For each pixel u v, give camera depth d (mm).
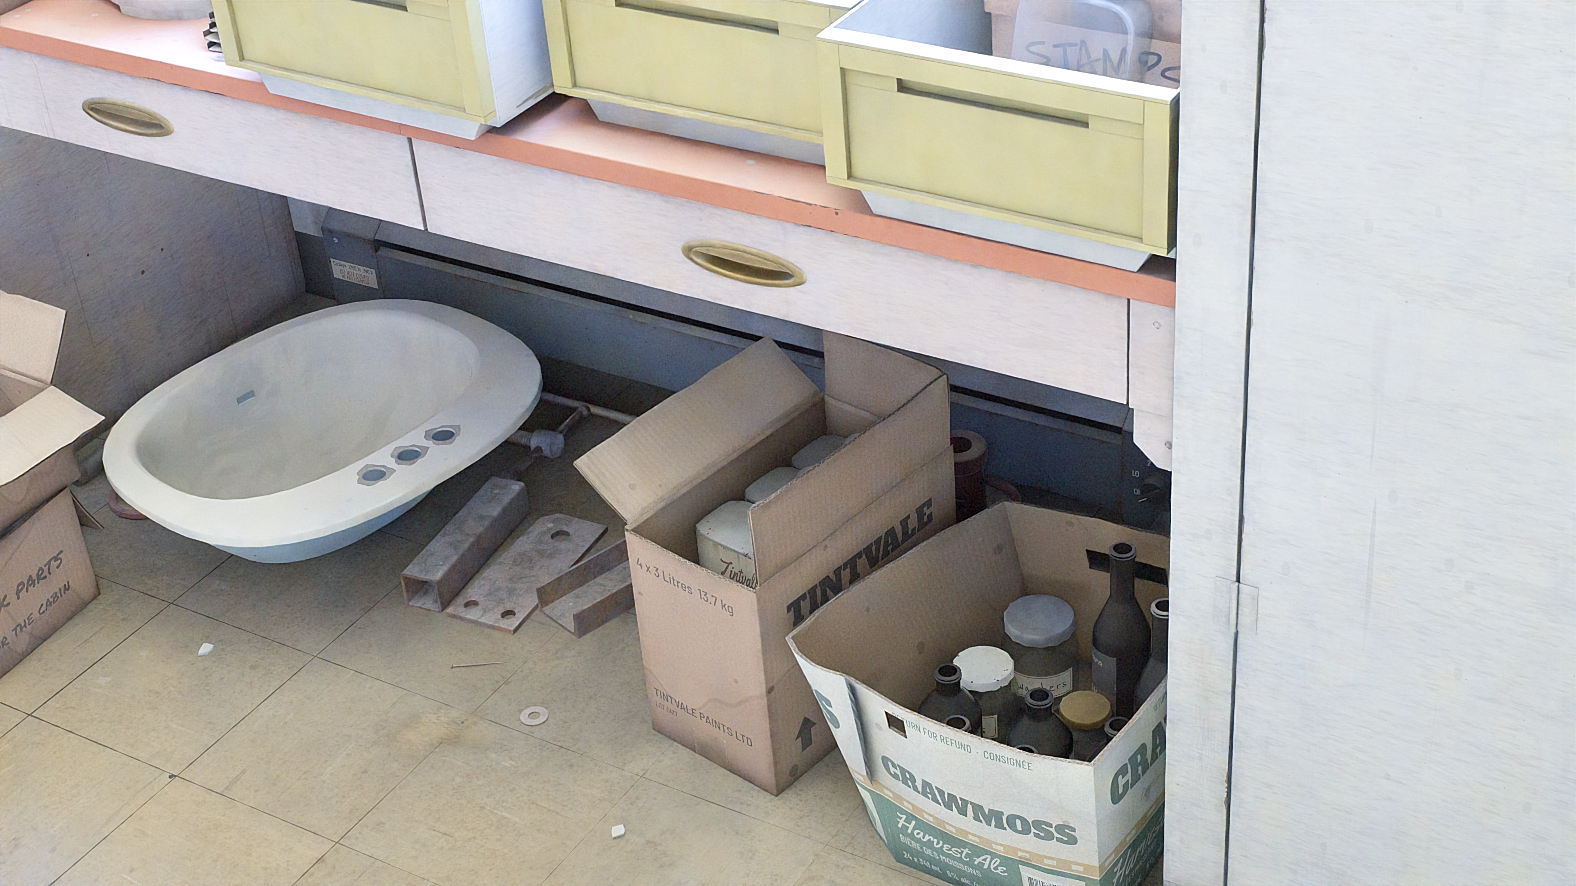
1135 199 1808
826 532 2332
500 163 2190
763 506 2238
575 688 2595
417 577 2711
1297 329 1783
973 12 2110
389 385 2979
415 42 2109
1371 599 1879
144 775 2527
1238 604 1954
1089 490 2719
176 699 2633
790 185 2027
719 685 2392
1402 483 1805
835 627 2331
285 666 2668
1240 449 1871
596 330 3026
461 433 2700
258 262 3300
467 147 2188
